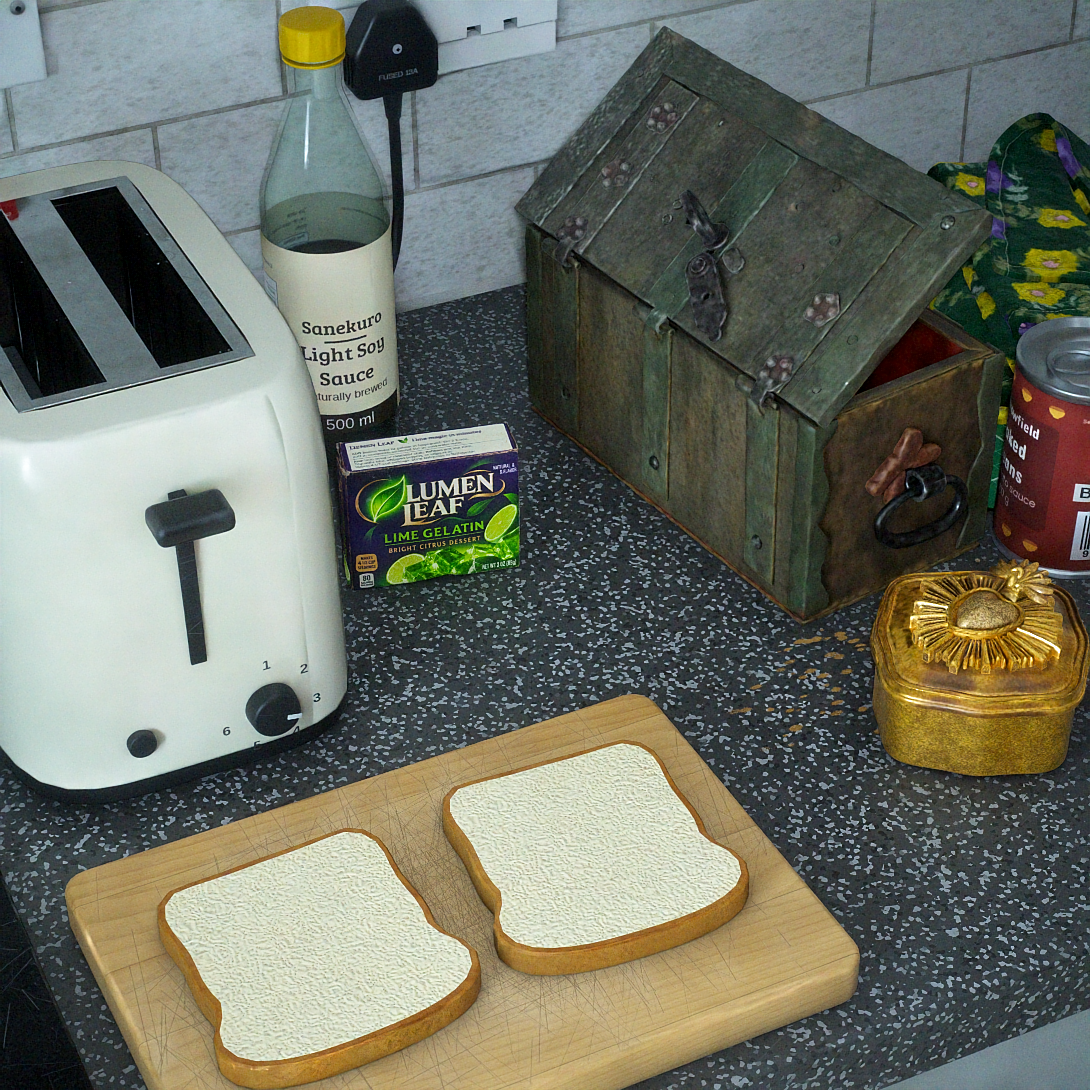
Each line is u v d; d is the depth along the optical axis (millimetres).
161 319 1167
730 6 1446
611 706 1129
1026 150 1495
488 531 1233
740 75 1254
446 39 1365
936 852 1080
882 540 1192
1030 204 1453
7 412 1023
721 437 1214
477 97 1405
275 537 1063
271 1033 952
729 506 1230
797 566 1193
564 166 1295
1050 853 1079
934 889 1062
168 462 1023
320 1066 944
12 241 1156
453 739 1145
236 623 1076
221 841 1058
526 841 1037
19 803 1112
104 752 1084
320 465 1073
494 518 1230
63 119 1302
